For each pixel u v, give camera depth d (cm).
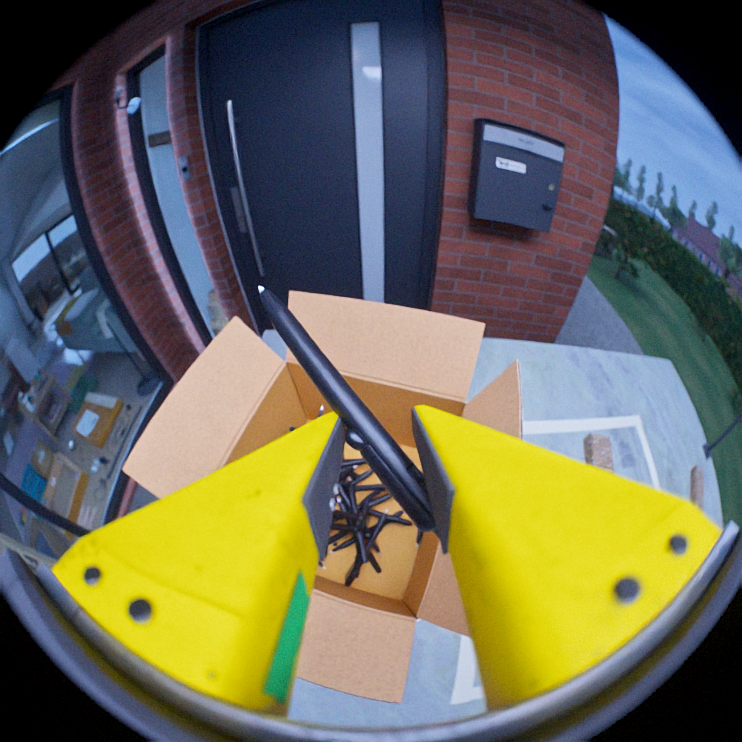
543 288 102.5
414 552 36.2
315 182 92.4
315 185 93.4
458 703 15.3
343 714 15.1
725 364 151.8
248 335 37.3
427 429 7.5
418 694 18.1
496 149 56.1
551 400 54.9
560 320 113.3
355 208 100.8
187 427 27.6
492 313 118.0
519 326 120.9
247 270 127.7
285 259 122.2
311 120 70.6
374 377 37.4
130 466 20.8
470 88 47.0
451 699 16.3
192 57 30.2
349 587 31.1
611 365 61.3
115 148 51.1
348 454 48.5
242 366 35.5
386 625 16.6
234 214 103.2
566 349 66.1
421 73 51.5
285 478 5.1
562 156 50.3
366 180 92.5
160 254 110.7
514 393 24.5
